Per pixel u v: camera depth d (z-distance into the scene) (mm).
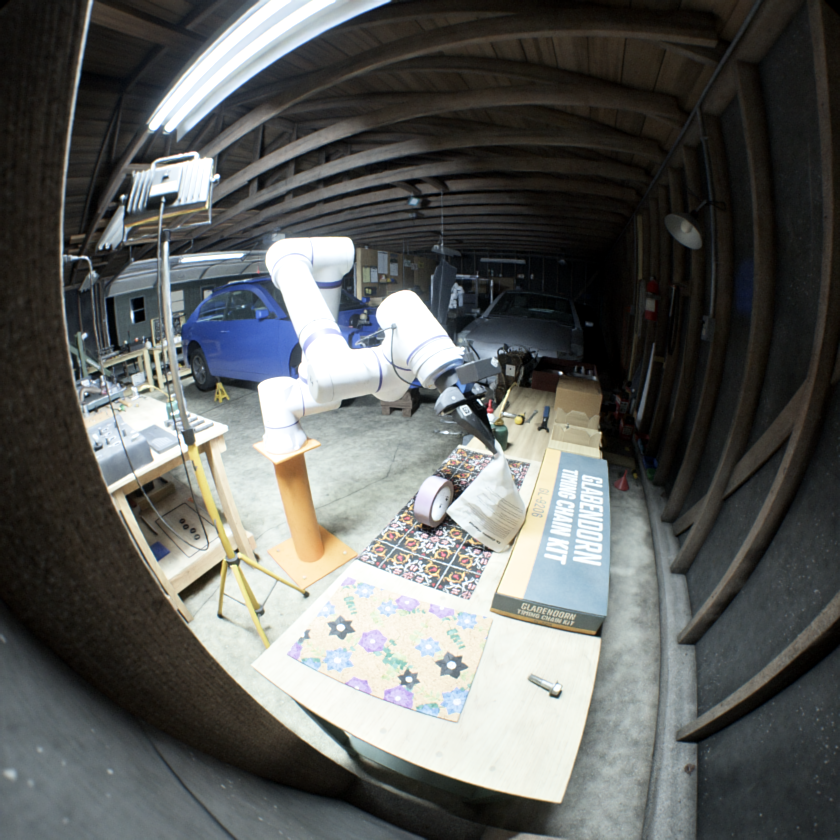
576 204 2953
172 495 1714
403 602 538
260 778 192
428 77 1462
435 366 603
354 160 2184
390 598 546
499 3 498
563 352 3666
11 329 53
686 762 339
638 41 444
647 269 2452
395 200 6831
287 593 1411
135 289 4515
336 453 2771
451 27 595
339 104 2043
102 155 1429
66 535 86
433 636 469
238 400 4131
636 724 569
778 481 475
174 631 146
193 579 1244
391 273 6245
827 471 321
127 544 122
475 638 462
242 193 4166
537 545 590
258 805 112
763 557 520
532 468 971
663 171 1327
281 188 2592
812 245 308
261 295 3233
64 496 87
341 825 178
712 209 778
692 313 1294
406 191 3240
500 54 959
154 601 135
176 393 750
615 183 2281
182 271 5155
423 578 596
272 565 1575
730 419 934
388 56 759
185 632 154
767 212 448
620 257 4045
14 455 61
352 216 4277
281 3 240
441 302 3465
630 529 1504
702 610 688
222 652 1025
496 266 8725
